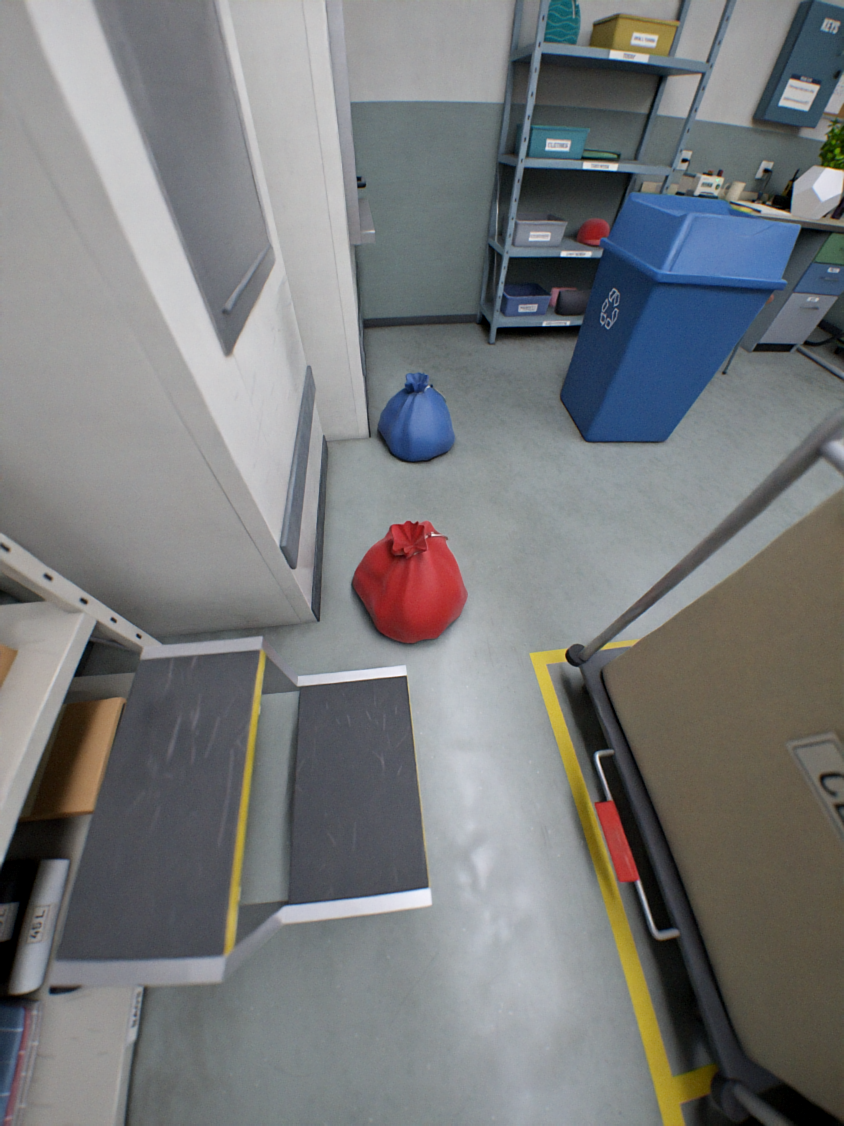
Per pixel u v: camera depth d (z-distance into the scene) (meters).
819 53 1.420
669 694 0.618
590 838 0.765
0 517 0.612
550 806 0.806
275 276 0.927
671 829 0.626
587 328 1.547
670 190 1.970
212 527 0.703
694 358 1.306
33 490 0.574
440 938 0.669
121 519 0.656
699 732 0.553
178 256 0.433
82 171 0.290
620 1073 0.539
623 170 1.635
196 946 0.356
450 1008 0.605
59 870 0.611
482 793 0.825
